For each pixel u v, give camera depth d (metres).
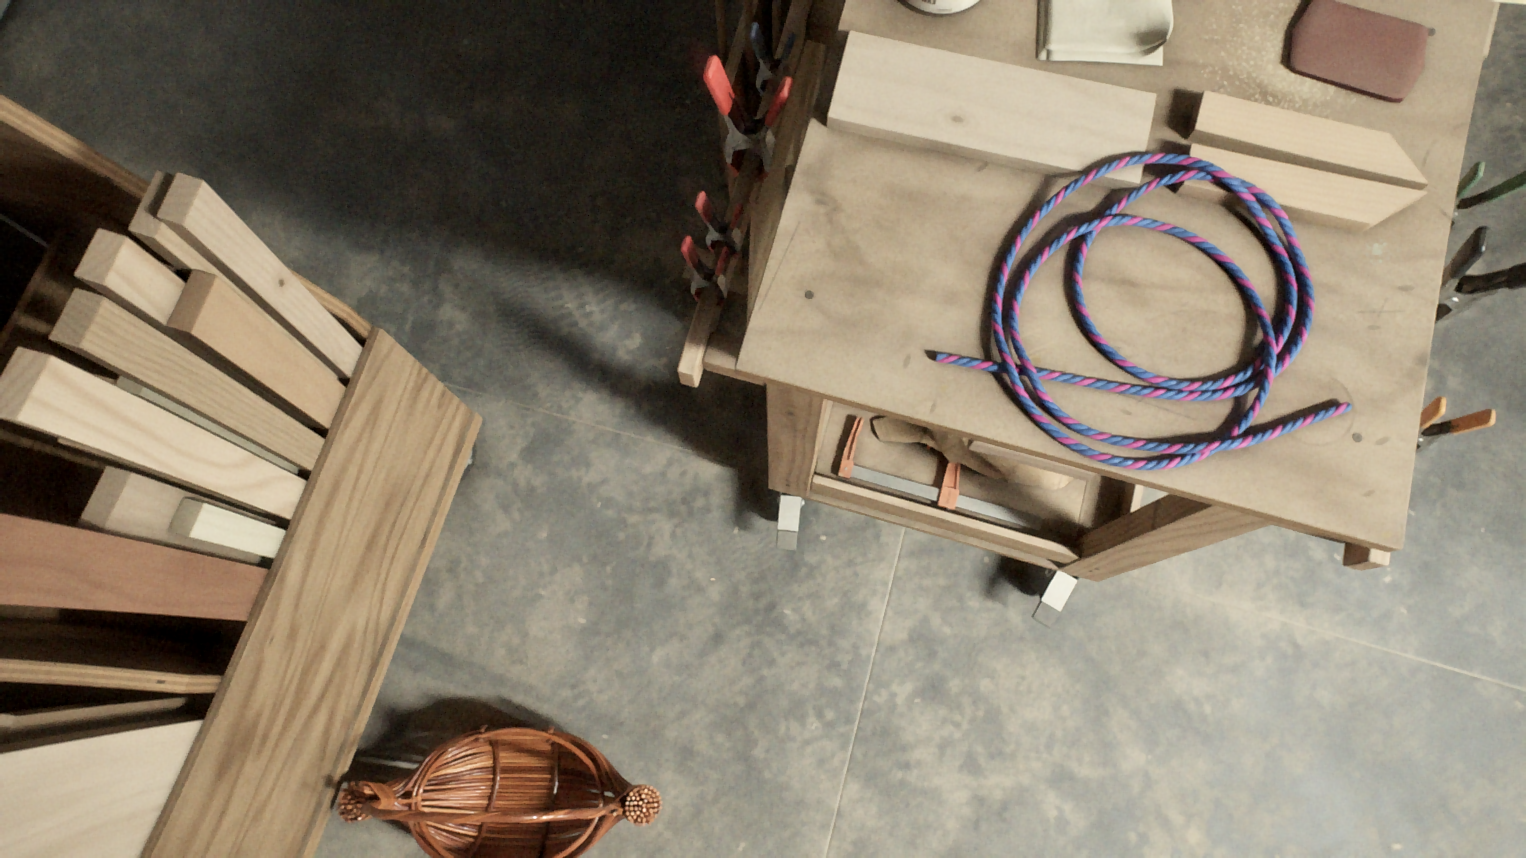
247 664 1.127
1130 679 1.620
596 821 1.466
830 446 1.504
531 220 1.808
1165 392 0.831
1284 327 0.845
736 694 1.608
